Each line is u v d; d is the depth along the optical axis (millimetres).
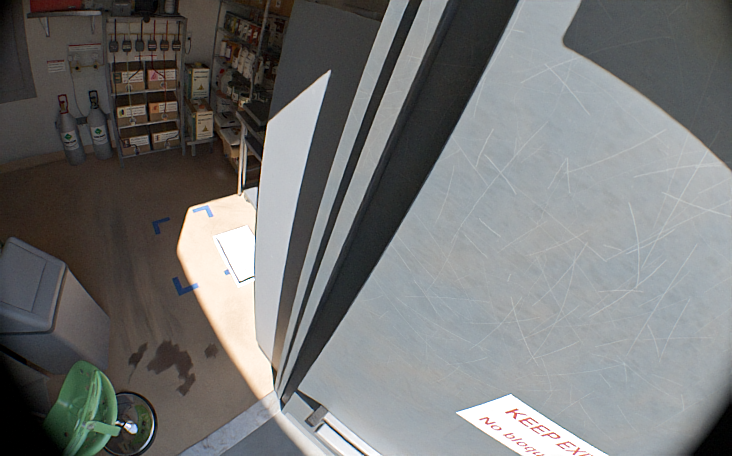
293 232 592
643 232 105
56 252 1066
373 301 256
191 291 1447
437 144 224
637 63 87
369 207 296
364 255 323
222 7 2150
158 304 1264
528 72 123
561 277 141
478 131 150
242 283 1630
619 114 100
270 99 2323
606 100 103
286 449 939
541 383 167
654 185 97
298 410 753
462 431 248
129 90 1578
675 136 84
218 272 1654
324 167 457
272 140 556
